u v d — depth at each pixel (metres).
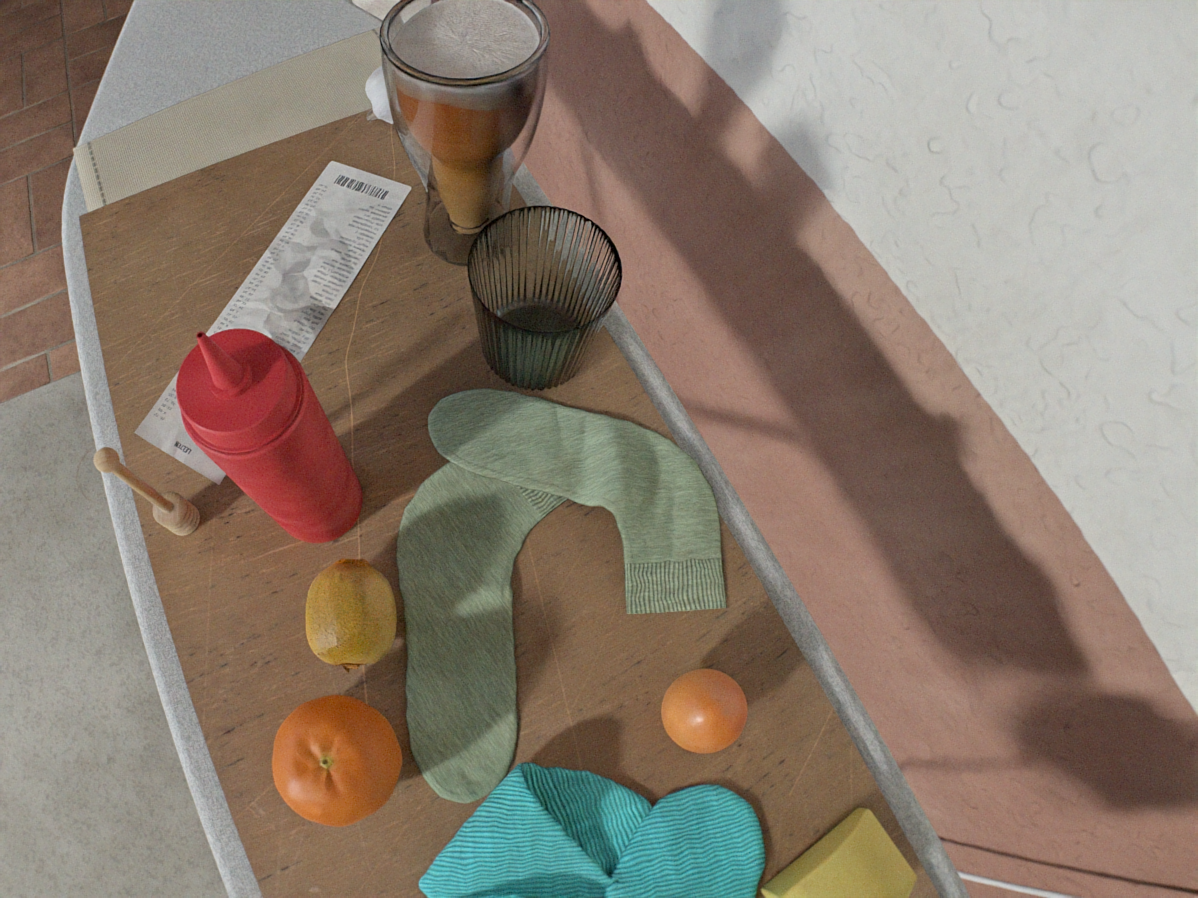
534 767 0.335
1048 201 0.378
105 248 0.513
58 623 1.166
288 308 0.484
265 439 0.270
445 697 0.356
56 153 1.772
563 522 0.408
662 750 0.341
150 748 1.061
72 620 1.170
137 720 1.085
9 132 1.824
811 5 0.506
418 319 0.479
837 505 0.716
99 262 0.507
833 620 0.793
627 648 0.370
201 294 0.491
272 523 0.409
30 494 1.294
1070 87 0.337
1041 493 0.448
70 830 0.978
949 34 0.402
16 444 1.348
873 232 0.540
